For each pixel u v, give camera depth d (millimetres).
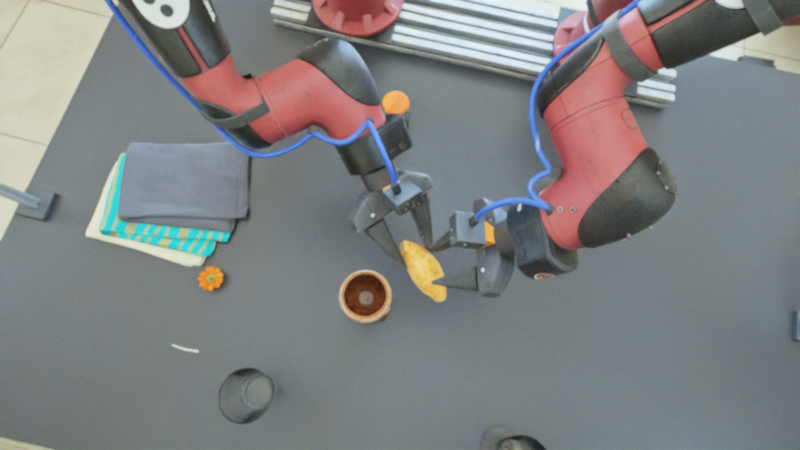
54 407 812
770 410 864
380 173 638
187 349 844
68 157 941
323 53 555
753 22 394
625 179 442
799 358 894
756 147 1018
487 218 618
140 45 504
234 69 536
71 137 953
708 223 963
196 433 810
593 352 879
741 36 409
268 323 867
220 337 856
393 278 901
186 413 818
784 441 850
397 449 817
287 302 879
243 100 539
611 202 451
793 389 877
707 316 908
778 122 1038
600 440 836
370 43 1038
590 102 457
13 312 853
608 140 452
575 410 848
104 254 889
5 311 853
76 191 922
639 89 1000
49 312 855
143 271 884
